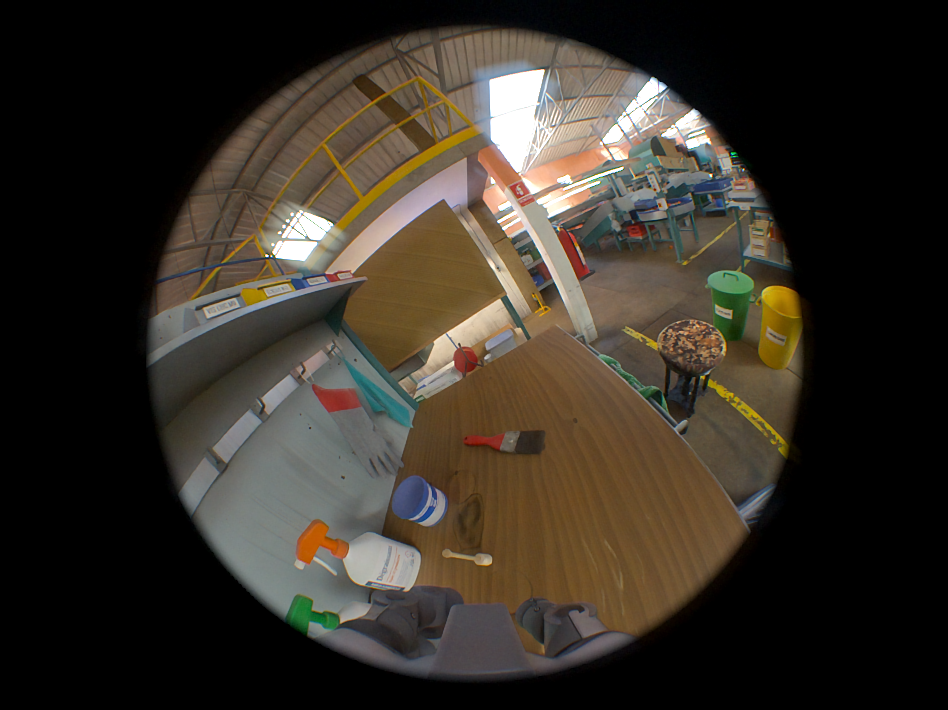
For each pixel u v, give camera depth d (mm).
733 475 263
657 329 1256
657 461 187
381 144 3070
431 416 693
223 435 147
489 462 392
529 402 475
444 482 406
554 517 224
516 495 294
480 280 1481
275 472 217
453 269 1436
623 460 229
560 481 271
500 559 201
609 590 87
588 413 344
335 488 320
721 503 68
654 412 246
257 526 115
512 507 277
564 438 336
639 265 2208
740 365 501
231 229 1758
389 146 3268
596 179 6589
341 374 536
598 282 2610
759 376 347
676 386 790
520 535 225
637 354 1249
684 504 112
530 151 5986
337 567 184
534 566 170
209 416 131
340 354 570
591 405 354
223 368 176
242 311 163
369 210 1170
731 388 504
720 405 523
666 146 2673
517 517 256
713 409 550
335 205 4178
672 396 774
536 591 133
